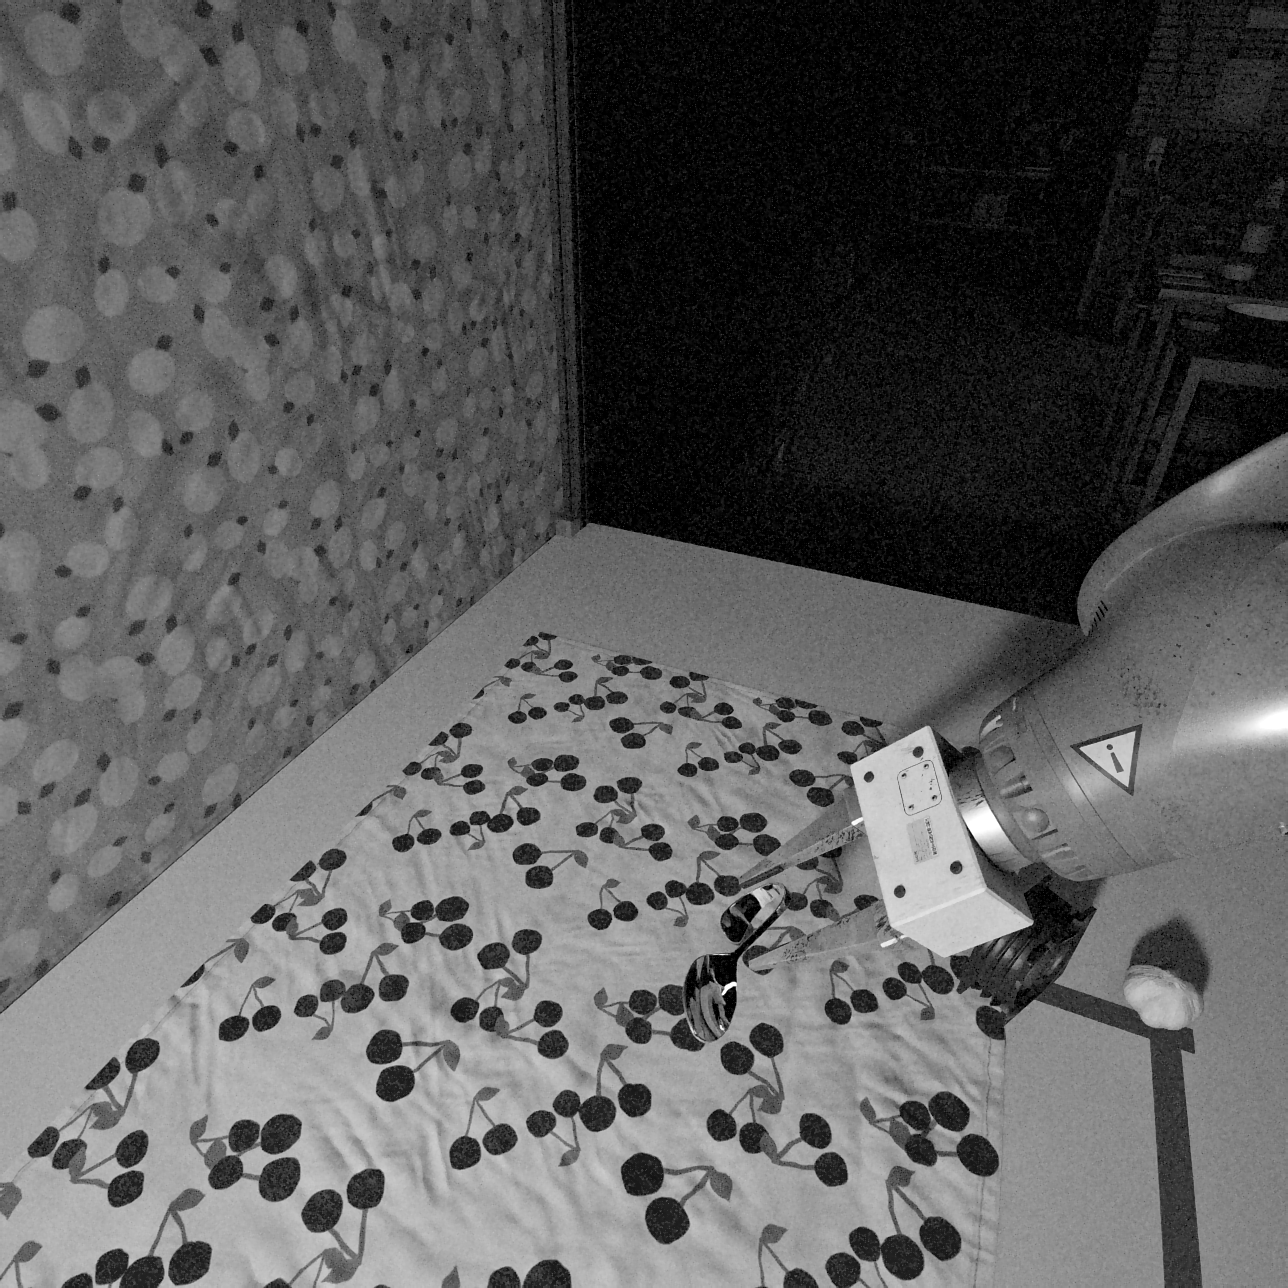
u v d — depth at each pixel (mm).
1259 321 2156
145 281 558
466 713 872
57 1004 589
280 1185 492
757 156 8627
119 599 598
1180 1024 559
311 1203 484
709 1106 536
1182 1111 532
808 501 3306
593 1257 464
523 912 663
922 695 906
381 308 776
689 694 903
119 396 561
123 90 512
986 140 8407
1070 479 3529
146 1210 479
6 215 470
